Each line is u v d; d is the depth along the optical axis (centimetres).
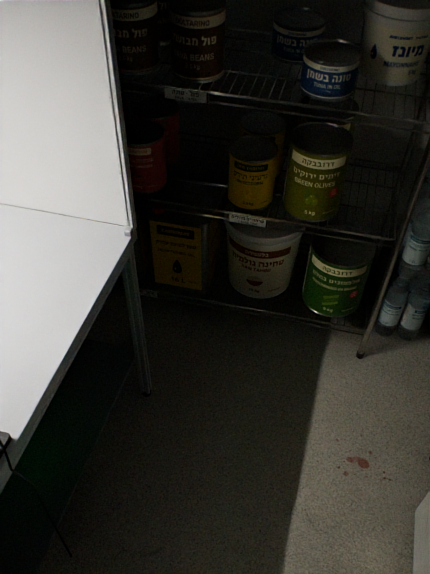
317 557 172.2
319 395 209.4
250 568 169.8
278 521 179.1
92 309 133.3
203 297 239.5
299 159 164.8
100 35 111.1
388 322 220.3
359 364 218.8
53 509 155.7
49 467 163.6
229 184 180.1
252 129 179.4
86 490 184.3
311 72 146.2
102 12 108.0
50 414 174.7
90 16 110.7
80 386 181.5
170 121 185.0
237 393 209.2
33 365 121.7
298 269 249.8
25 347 124.7
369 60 153.6
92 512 179.7
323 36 161.6
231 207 201.6
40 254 143.7
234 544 174.2
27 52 119.9
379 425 201.8
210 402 206.5
